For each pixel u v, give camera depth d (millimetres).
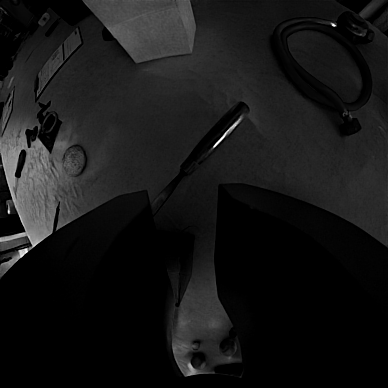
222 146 215
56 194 314
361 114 151
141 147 246
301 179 189
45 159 329
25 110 392
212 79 213
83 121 282
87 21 302
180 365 250
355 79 146
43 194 335
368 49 121
